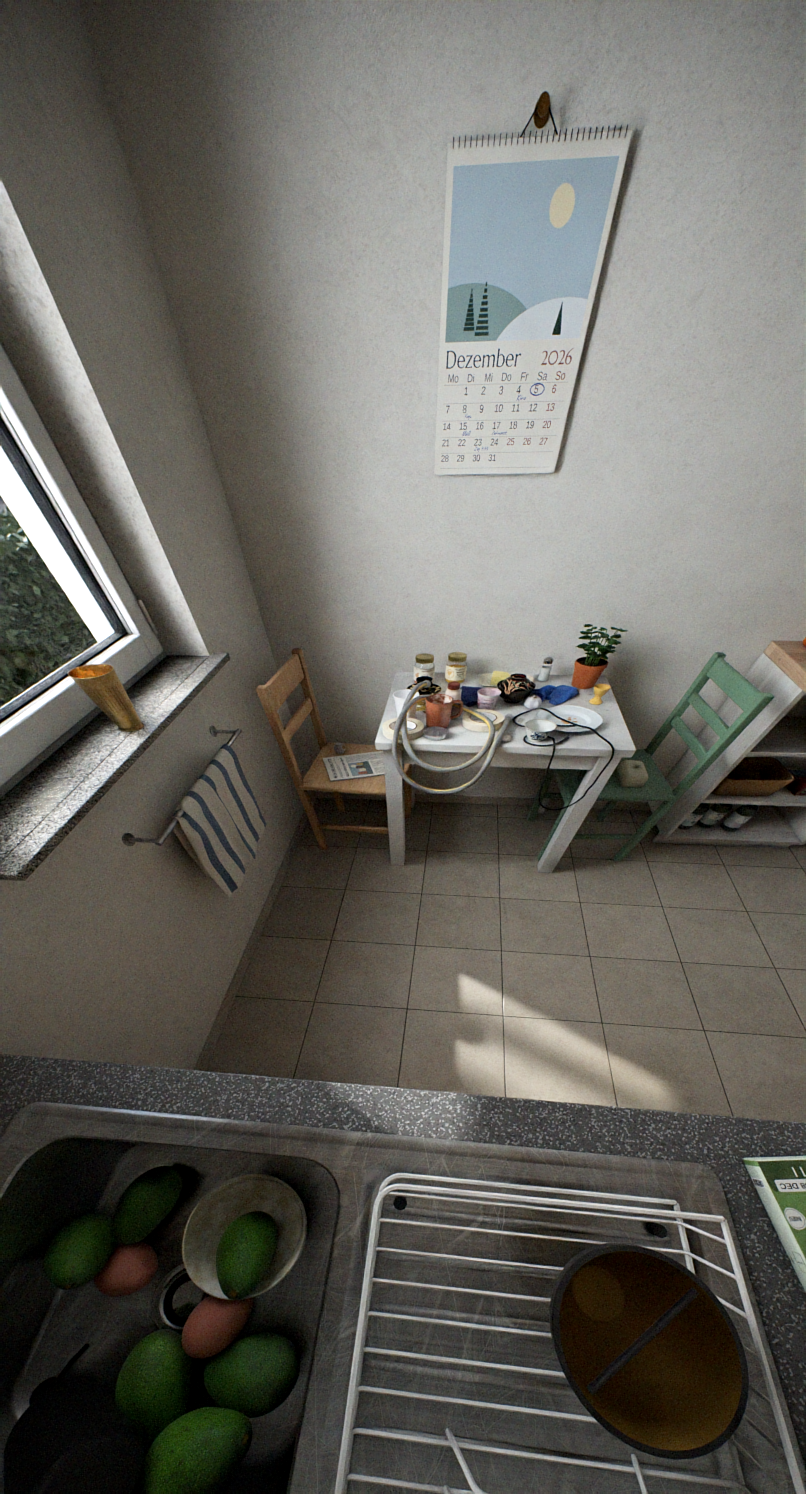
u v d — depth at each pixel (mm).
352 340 890
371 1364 355
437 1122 468
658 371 894
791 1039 1369
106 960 890
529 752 1231
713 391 912
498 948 1610
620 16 611
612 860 1894
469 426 979
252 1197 552
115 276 741
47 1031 766
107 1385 456
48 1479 328
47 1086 500
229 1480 401
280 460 1066
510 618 1359
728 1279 381
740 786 1608
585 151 692
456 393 936
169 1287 505
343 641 1471
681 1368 308
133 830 929
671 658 1432
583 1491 313
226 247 804
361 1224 412
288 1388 422
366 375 931
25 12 565
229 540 1181
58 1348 474
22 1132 467
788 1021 1408
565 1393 342
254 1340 448
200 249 808
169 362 888
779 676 1303
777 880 1801
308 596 1348
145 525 890
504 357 886
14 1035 704
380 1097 486
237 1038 1404
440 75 655
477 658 1487
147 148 725
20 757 761
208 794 1047
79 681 779
